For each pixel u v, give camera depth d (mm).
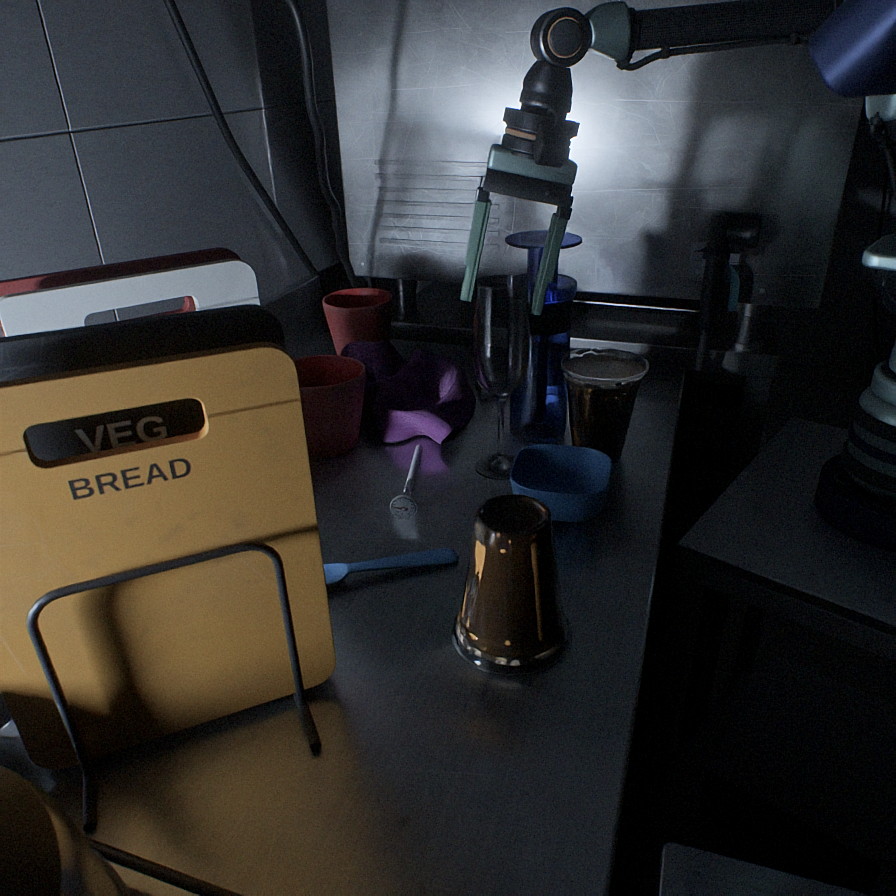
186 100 897
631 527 728
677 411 963
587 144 1035
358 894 413
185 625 472
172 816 458
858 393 3046
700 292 1081
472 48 1024
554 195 681
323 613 514
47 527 409
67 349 400
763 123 959
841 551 863
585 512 711
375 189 1159
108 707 475
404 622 612
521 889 414
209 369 409
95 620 445
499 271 1159
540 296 734
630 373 803
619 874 1279
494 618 546
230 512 451
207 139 944
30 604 424
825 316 3149
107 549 429
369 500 781
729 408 1235
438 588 650
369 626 608
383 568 661
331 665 538
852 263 3024
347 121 1124
